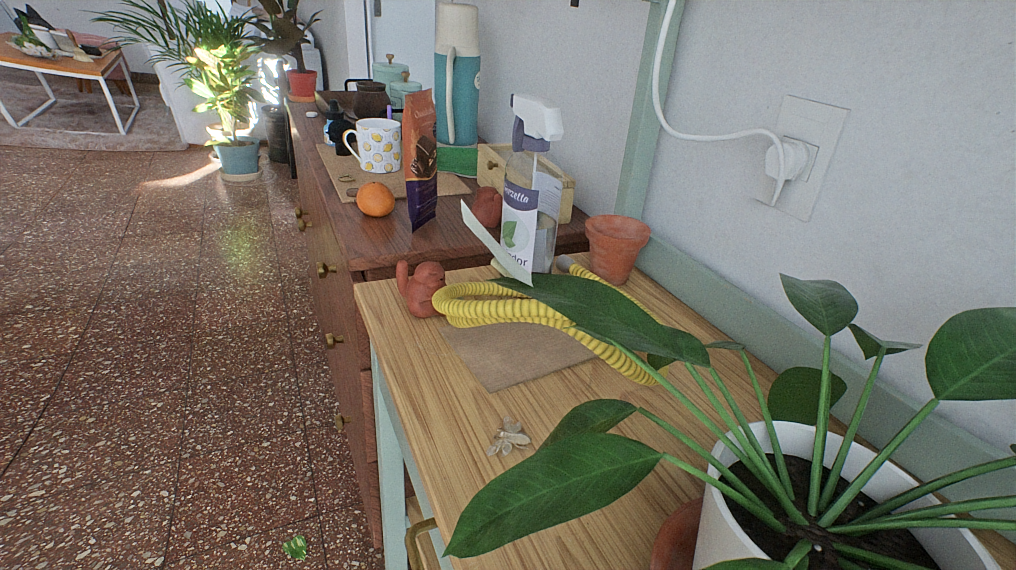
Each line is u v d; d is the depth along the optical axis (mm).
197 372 1731
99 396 1616
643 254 796
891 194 502
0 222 2515
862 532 317
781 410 474
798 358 582
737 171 658
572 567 389
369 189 833
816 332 593
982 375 339
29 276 2153
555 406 534
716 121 677
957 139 455
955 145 457
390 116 1212
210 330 1928
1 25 4864
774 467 359
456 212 904
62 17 4917
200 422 1549
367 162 1018
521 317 500
